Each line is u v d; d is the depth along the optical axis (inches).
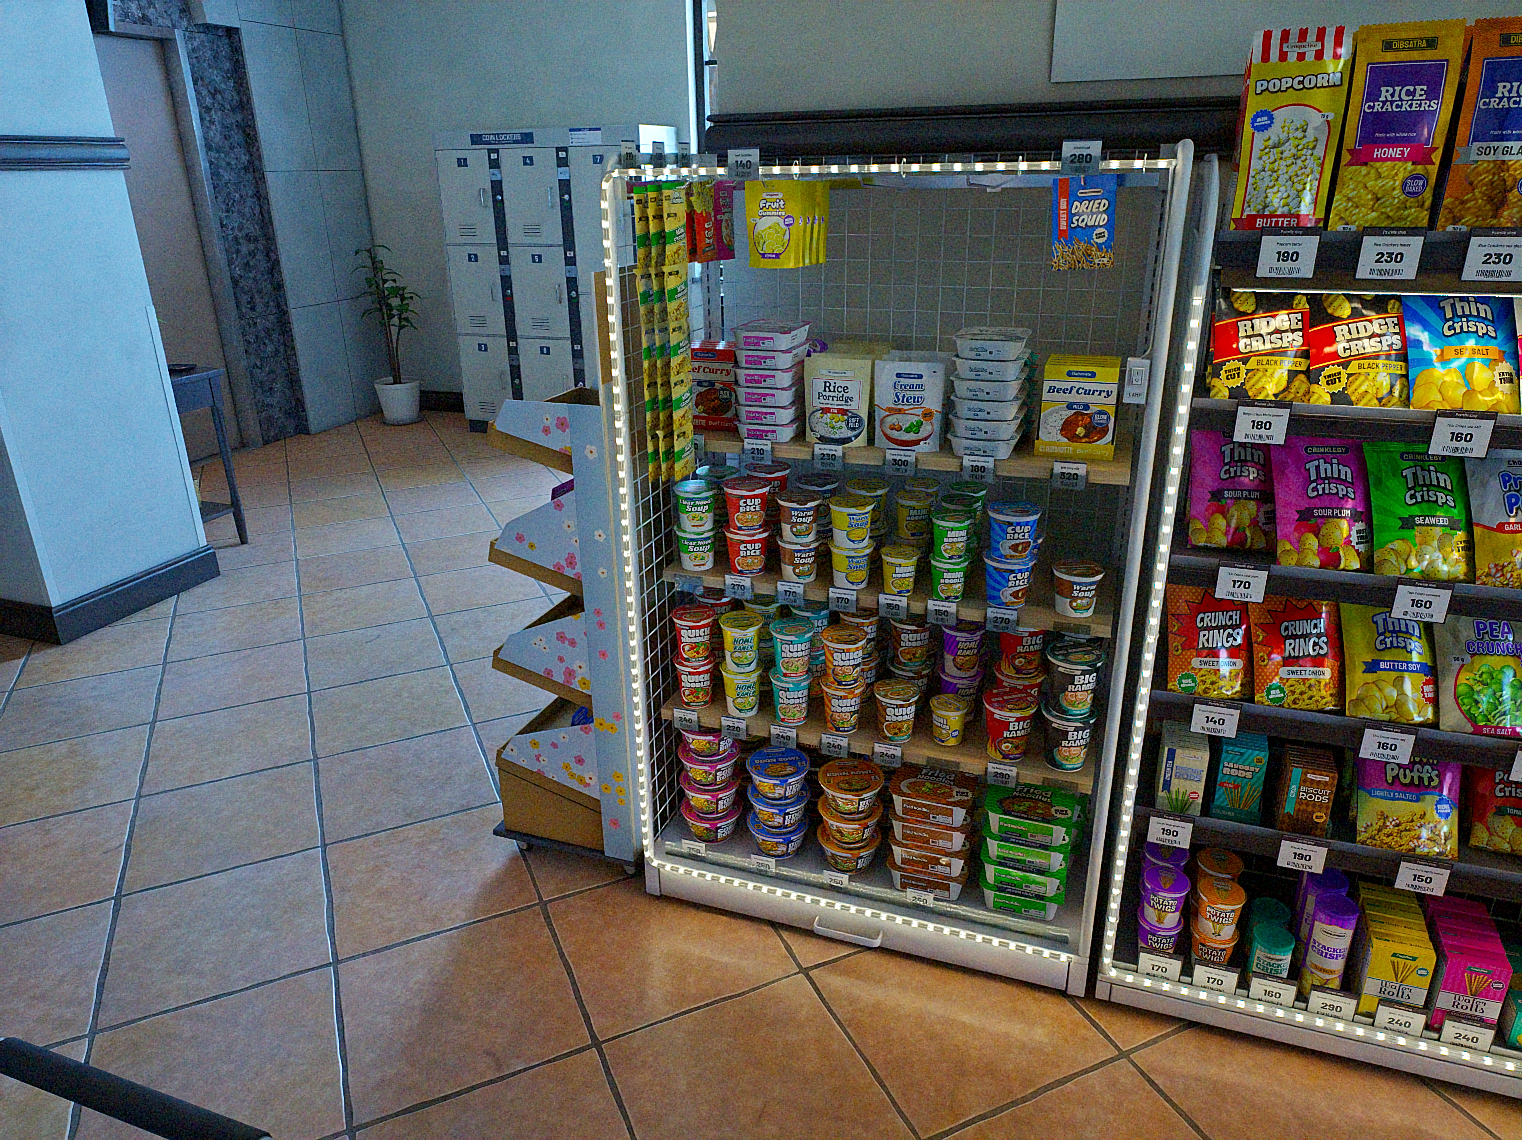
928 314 87.69
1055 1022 79.02
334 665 138.53
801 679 83.90
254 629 149.95
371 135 263.48
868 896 86.19
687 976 84.16
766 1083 74.20
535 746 92.24
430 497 209.43
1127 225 80.02
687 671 86.70
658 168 69.62
